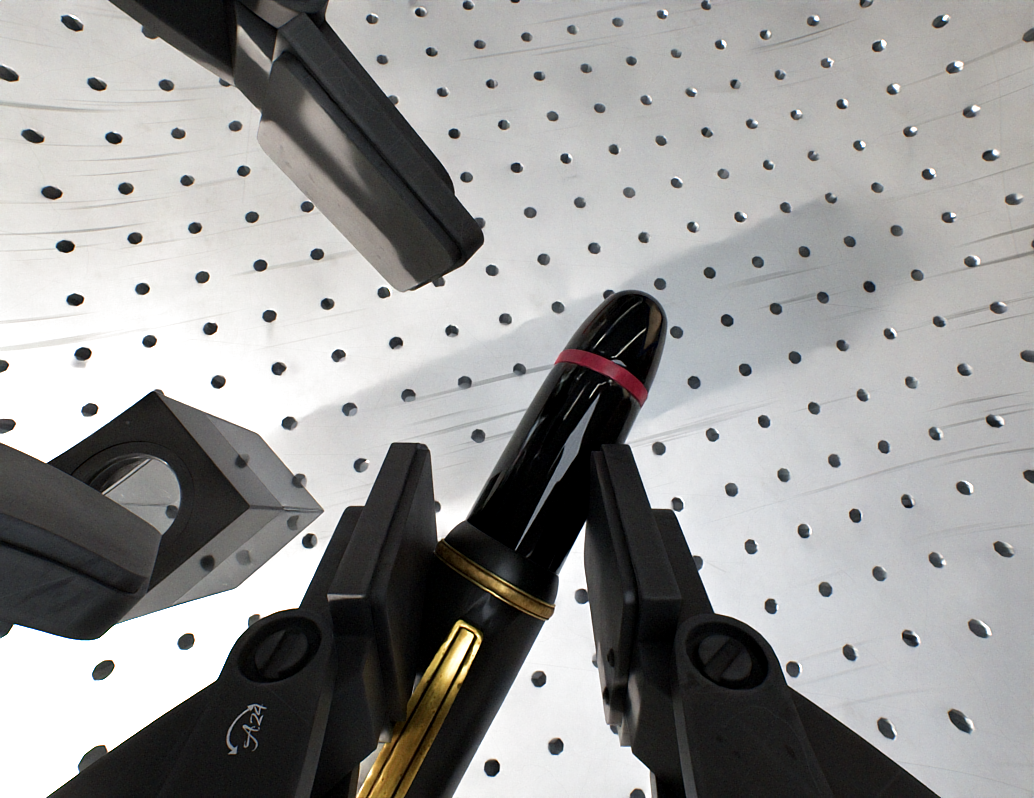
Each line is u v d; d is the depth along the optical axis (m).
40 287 0.234
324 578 0.082
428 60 0.275
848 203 0.273
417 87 0.271
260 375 0.232
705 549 0.228
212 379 0.231
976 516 0.240
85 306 0.234
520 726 0.208
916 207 0.274
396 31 0.278
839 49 0.293
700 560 0.230
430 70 0.274
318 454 0.226
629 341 0.111
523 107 0.272
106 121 0.254
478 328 0.244
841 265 0.264
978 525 0.239
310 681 0.061
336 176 0.090
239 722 0.057
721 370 0.247
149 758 0.060
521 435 0.109
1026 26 0.296
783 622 0.223
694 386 0.252
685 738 0.056
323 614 0.076
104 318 0.233
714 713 0.057
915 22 0.297
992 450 0.247
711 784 0.052
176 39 0.091
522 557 0.099
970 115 0.291
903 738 0.217
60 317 0.232
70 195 0.245
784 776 0.053
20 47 0.258
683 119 0.278
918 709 0.220
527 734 0.207
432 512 0.108
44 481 0.076
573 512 0.104
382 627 0.073
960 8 0.299
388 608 0.073
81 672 0.203
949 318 0.261
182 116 0.258
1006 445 0.248
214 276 0.241
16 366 0.226
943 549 0.235
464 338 0.242
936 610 0.229
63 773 0.198
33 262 0.237
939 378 0.254
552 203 0.261
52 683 0.202
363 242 0.104
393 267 0.104
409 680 0.087
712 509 0.232
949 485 0.242
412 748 0.083
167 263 0.241
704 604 0.077
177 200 0.248
